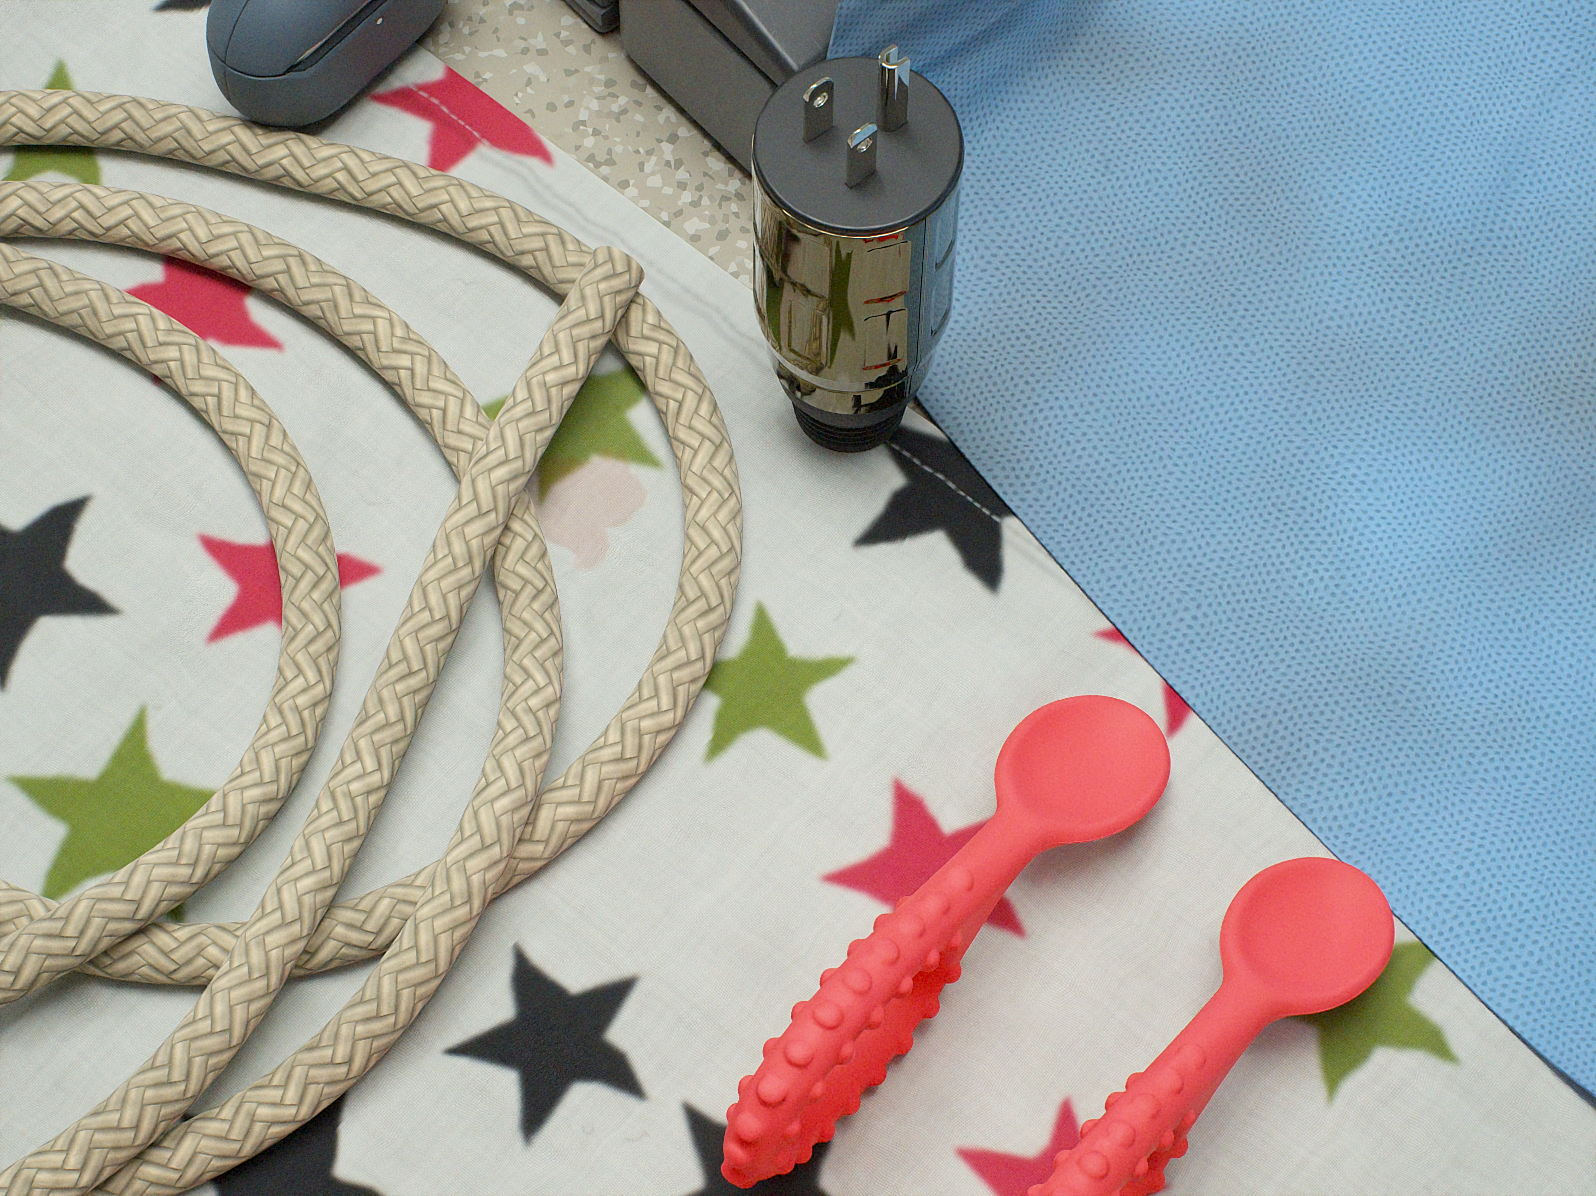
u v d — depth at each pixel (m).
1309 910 0.777
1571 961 0.780
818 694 0.807
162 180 0.862
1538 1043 0.771
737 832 0.793
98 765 0.798
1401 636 0.813
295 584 0.805
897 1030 0.762
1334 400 0.839
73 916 0.758
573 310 0.820
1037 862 0.790
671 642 0.799
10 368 0.840
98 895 0.760
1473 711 0.806
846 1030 0.720
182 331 0.831
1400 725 0.804
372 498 0.827
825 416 0.811
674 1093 0.768
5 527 0.823
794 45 0.812
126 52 0.877
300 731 0.788
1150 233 0.857
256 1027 0.773
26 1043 0.771
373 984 0.759
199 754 0.800
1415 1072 0.771
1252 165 0.865
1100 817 0.773
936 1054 0.772
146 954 0.768
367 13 0.845
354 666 0.809
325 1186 0.759
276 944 0.755
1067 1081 0.770
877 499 0.827
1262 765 0.799
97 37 0.879
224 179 0.862
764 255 0.767
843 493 0.828
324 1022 0.774
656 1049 0.772
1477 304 0.850
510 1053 0.771
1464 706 0.806
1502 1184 0.761
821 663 0.810
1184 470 0.831
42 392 0.837
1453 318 0.848
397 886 0.775
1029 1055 0.772
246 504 0.826
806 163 0.747
